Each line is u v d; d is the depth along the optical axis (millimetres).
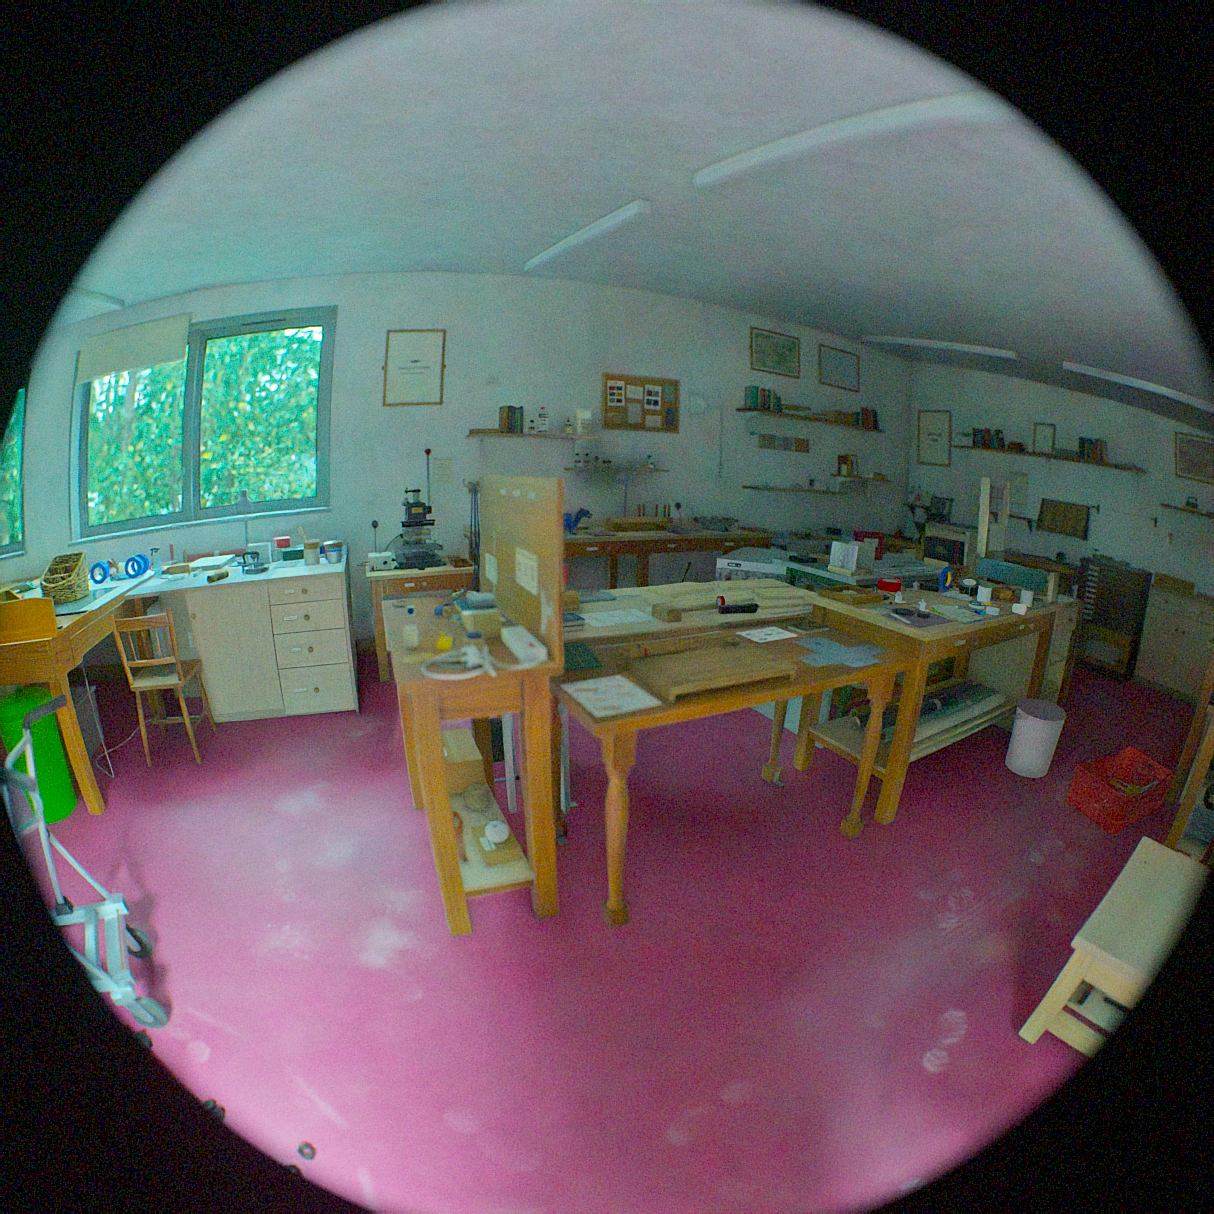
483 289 3921
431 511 3922
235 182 1284
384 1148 772
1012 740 2526
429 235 2653
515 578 1788
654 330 4593
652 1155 849
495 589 2054
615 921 1674
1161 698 3184
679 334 4695
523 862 1706
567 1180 768
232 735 2716
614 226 2335
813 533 5709
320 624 2973
